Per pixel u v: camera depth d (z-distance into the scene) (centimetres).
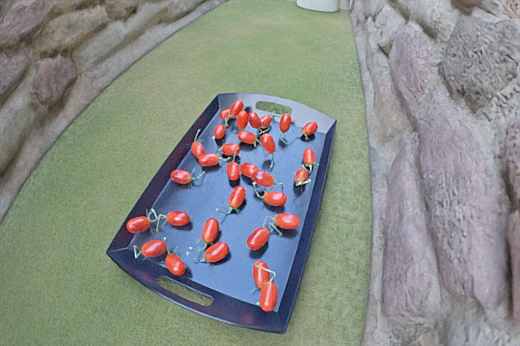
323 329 31.1
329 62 82.6
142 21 79.2
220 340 29.6
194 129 53.5
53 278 31.6
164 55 85.0
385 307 27.6
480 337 10.8
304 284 35.8
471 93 19.8
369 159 52.8
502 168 14.6
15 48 32.6
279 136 54.8
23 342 21.3
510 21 12.4
